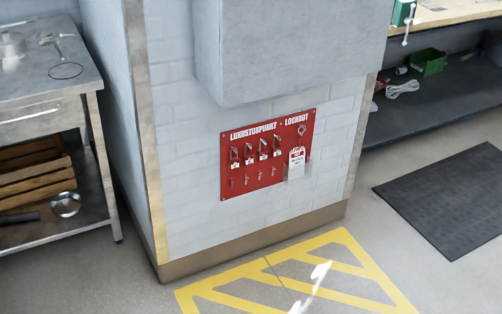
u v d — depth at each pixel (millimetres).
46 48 1946
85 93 1785
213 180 1896
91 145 2723
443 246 2343
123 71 1614
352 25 1472
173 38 1467
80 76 1767
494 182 2737
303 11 1359
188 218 1954
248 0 1258
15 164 2417
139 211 2118
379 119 2906
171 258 2047
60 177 2253
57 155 2513
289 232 2336
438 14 2374
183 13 1435
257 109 1790
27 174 2155
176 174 1789
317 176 2185
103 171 2024
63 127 1816
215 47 1349
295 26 1376
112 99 1996
